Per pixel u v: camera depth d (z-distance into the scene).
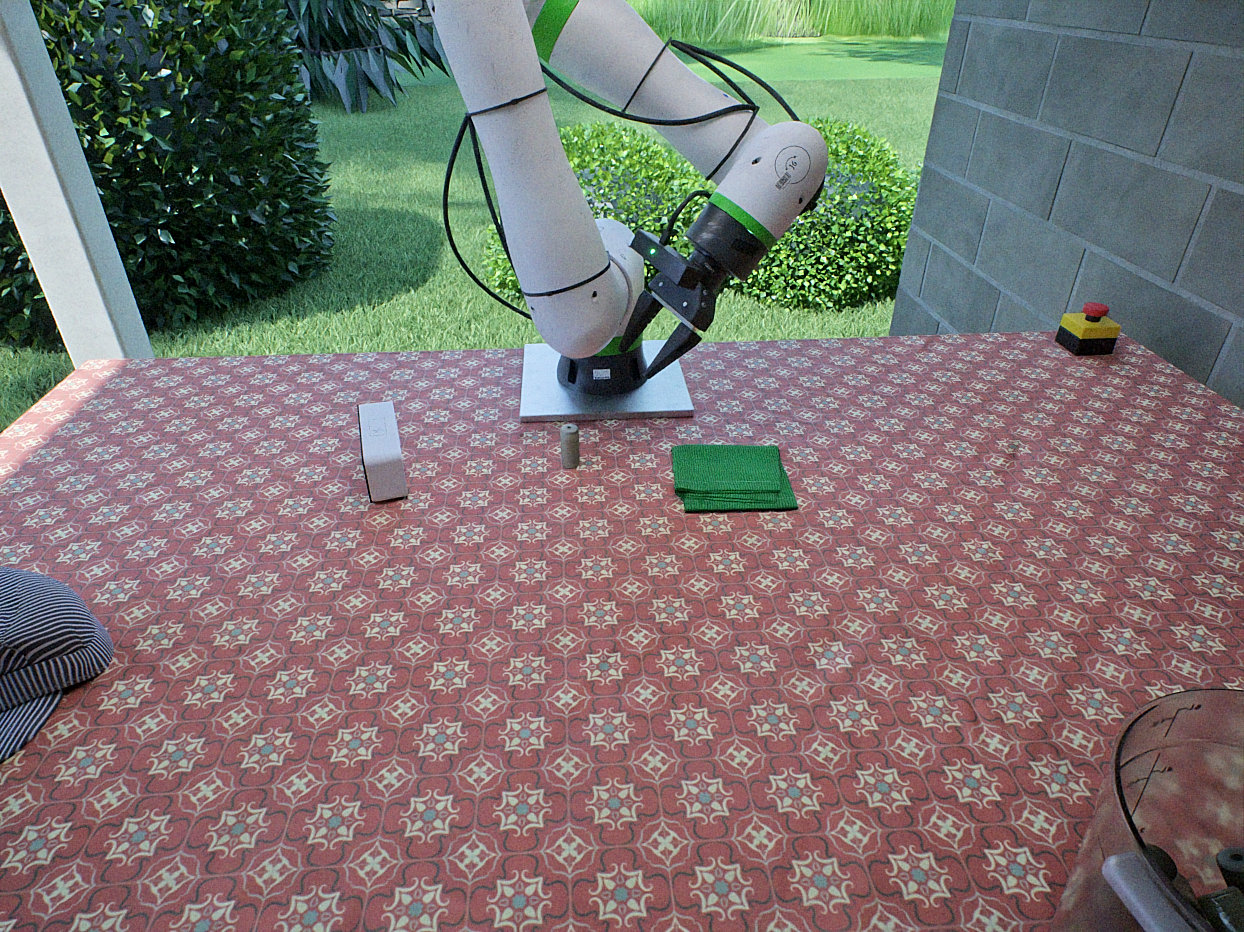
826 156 0.986
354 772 0.713
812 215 3.892
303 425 1.240
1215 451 1.166
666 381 1.336
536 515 1.038
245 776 0.710
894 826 0.667
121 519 1.035
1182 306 1.481
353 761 0.722
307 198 4.193
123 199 3.381
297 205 3.824
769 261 3.916
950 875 0.633
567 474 1.120
